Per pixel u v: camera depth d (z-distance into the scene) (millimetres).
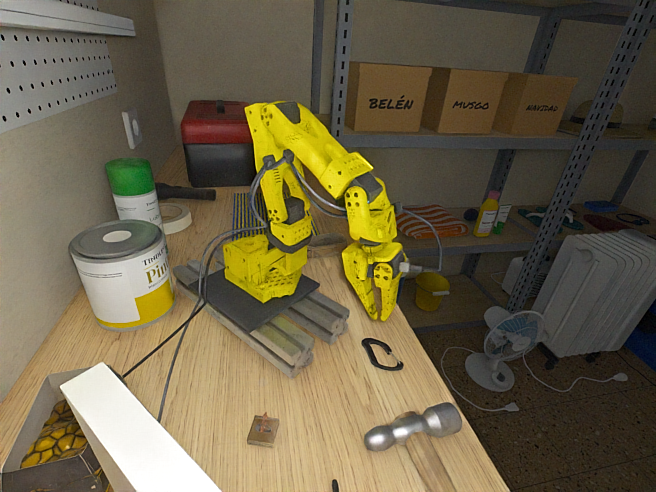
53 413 341
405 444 335
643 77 1644
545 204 1921
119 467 149
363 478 317
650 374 1581
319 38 1261
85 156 583
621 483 1151
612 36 1506
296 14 1212
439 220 1493
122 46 794
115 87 682
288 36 1241
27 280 417
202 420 356
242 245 444
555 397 1437
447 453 342
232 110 1014
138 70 904
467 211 1622
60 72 481
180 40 1178
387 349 451
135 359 418
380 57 1344
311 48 1276
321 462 327
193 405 370
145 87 959
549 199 1908
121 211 548
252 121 390
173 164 1099
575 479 1153
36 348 426
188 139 855
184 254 634
